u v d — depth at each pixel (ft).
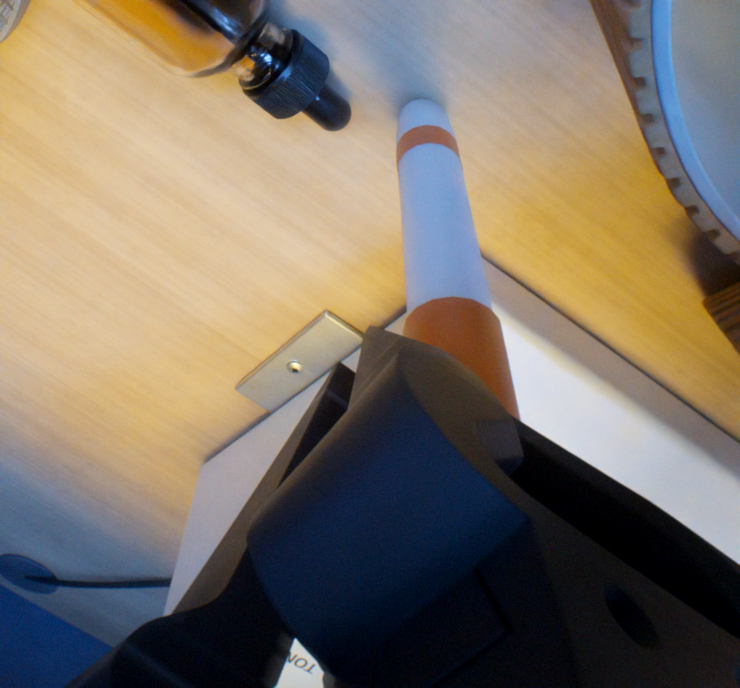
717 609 0.169
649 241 0.654
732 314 0.541
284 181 0.724
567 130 0.623
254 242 0.771
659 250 0.656
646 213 0.641
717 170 0.284
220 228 0.773
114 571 1.214
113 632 1.352
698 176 0.248
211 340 0.860
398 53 0.630
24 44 0.722
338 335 0.793
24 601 1.374
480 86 0.625
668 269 0.663
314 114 0.625
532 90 0.614
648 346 0.711
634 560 0.197
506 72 0.613
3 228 0.856
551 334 0.660
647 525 0.200
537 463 0.247
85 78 0.724
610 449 0.655
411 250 0.457
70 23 0.697
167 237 0.798
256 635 0.218
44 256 0.862
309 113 0.626
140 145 0.747
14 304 0.919
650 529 0.198
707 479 0.662
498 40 0.601
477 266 0.426
